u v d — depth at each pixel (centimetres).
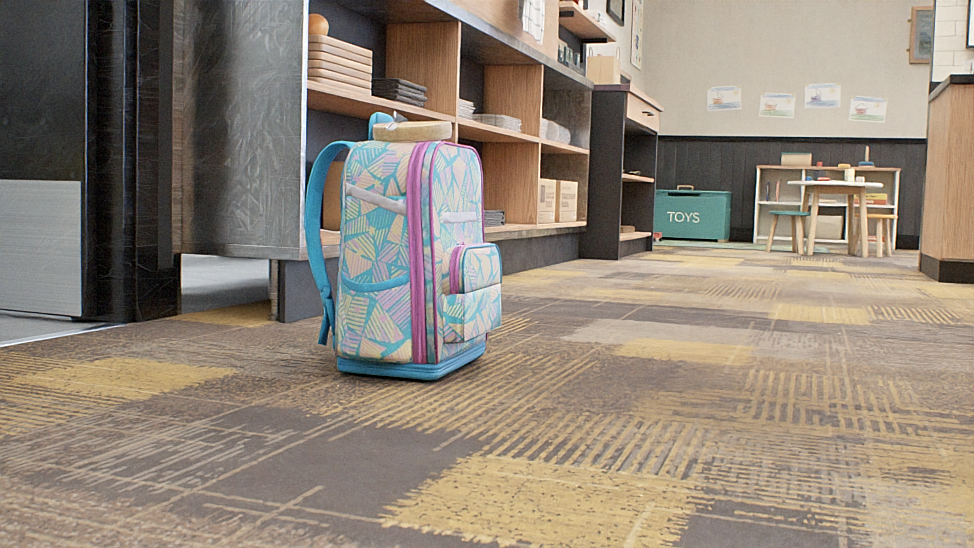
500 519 87.0
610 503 92.5
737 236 770.1
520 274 370.6
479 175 169.8
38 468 97.3
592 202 478.7
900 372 171.5
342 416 125.5
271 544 78.8
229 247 216.5
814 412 136.1
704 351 190.2
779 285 355.2
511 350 184.5
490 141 387.8
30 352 165.0
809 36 740.8
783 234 756.3
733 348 195.3
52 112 200.7
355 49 234.0
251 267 365.4
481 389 146.1
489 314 162.0
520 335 205.2
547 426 123.5
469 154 164.1
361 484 96.2
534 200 387.4
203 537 79.8
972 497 96.8
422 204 146.3
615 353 184.6
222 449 107.4
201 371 153.2
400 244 147.8
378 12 282.8
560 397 141.9
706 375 163.5
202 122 216.8
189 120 218.1
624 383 154.3
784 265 478.0
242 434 114.4
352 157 150.7
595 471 103.4
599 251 479.2
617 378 158.5
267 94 210.2
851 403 143.0
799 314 260.7
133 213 203.8
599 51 621.2
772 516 89.7
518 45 347.3
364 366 151.2
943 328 238.3
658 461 108.1
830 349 197.5
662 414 132.3
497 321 167.3
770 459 110.1
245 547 77.9
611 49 655.8
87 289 201.3
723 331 221.1
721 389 151.4
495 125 353.6
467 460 106.3
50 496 88.6
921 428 127.5
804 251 627.8
